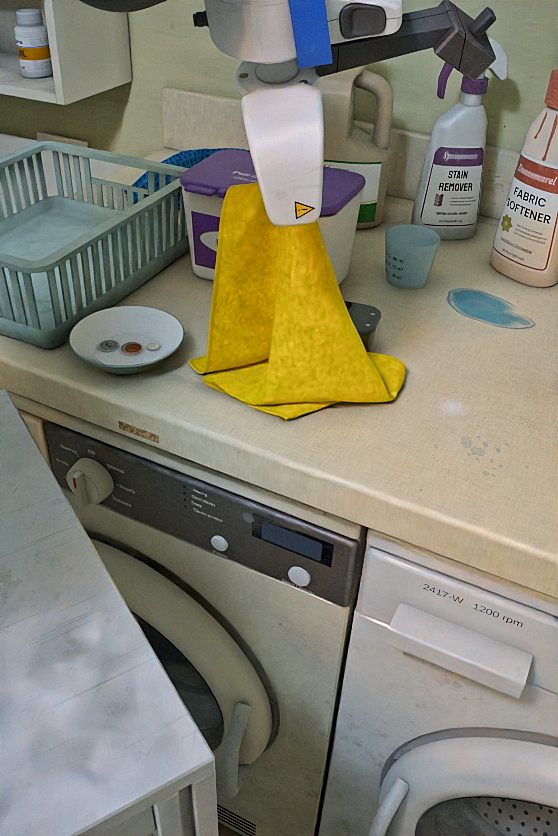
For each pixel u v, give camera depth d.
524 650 0.674
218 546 0.794
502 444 0.679
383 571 0.702
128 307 0.797
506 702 0.732
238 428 0.684
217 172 0.848
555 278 0.919
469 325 0.844
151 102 1.264
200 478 0.755
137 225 1.000
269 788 1.089
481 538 0.595
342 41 0.489
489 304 0.883
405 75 1.050
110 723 0.434
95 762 0.414
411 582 0.693
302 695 0.900
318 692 0.880
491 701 0.742
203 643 0.866
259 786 1.100
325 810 1.046
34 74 1.185
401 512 0.620
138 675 0.459
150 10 1.171
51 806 0.394
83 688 0.451
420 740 0.853
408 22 0.517
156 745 0.424
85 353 0.740
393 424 0.696
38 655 0.468
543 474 0.648
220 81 1.185
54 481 0.593
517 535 0.590
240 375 0.745
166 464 0.768
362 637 0.781
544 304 0.890
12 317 0.764
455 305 0.878
